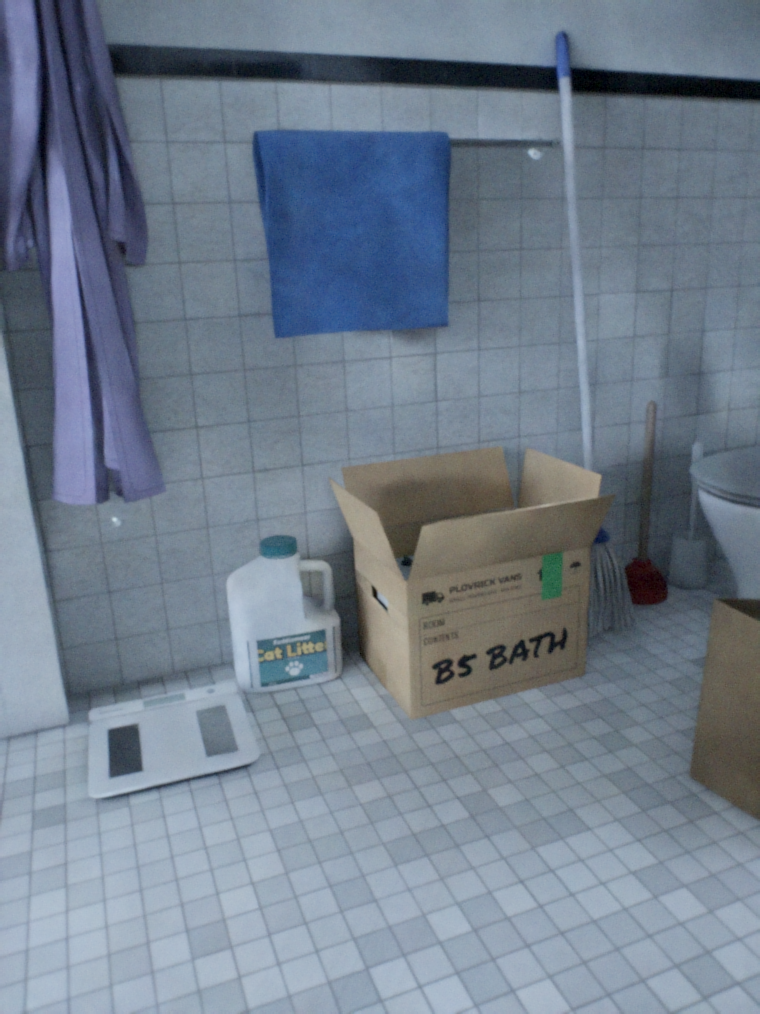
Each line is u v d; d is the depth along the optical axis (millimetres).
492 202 1762
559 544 1567
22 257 1420
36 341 1500
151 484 1504
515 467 1965
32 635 1509
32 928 1098
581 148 1806
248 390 1673
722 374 2128
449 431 1872
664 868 1162
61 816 1327
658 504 2166
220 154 1532
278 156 1478
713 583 2147
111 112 1346
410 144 1574
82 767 1458
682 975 987
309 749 1488
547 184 1799
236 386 1662
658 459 2126
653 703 1590
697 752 1342
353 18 1561
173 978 1012
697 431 2147
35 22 1264
